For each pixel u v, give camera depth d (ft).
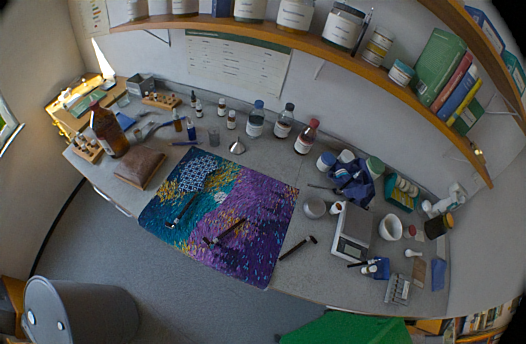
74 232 3.506
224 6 1.178
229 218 1.601
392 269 1.441
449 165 1.488
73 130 1.866
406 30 0.834
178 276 3.606
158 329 2.787
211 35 1.700
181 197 1.647
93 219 3.879
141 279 3.376
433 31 0.621
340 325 2.231
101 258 3.381
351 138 2.112
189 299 3.351
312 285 1.341
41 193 2.739
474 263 0.943
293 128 2.349
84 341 1.007
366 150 2.132
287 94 2.036
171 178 1.744
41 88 1.882
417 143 1.624
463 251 1.285
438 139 1.393
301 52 1.549
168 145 1.980
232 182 1.814
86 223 3.758
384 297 1.264
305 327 2.783
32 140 2.127
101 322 1.577
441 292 1.197
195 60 2.066
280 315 3.375
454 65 0.521
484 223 1.000
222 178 1.825
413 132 1.562
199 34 1.724
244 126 2.305
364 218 1.632
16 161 1.723
